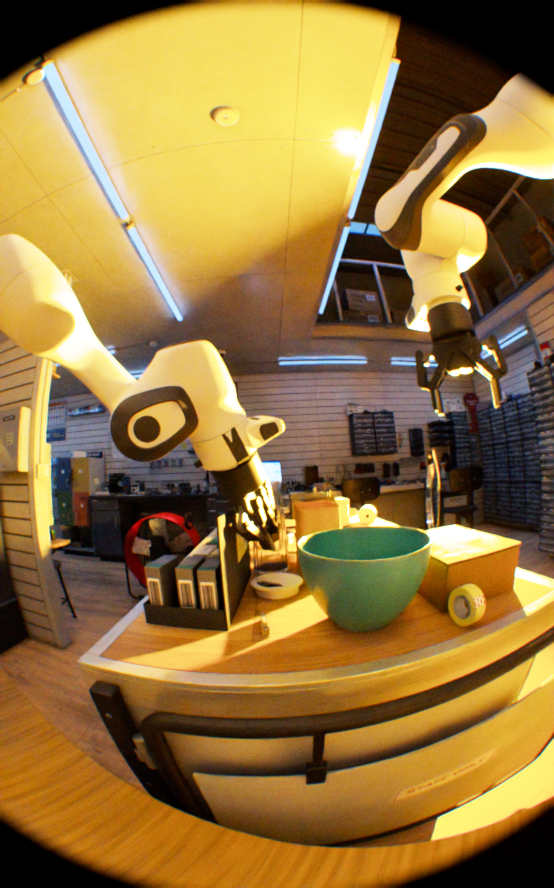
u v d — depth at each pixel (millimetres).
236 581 433
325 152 778
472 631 245
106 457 3813
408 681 221
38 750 133
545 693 173
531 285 1572
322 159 824
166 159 760
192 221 1220
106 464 3805
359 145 706
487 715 209
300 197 1091
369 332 2900
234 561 433
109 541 3137
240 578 468
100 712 193
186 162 803
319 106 509
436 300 345
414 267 364
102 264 1412
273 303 2188
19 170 458
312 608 406
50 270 233
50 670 909
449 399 3794
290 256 1602
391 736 214
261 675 242
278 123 619
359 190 1069
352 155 777
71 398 3899
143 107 425
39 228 906
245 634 335
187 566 376
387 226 280
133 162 725
